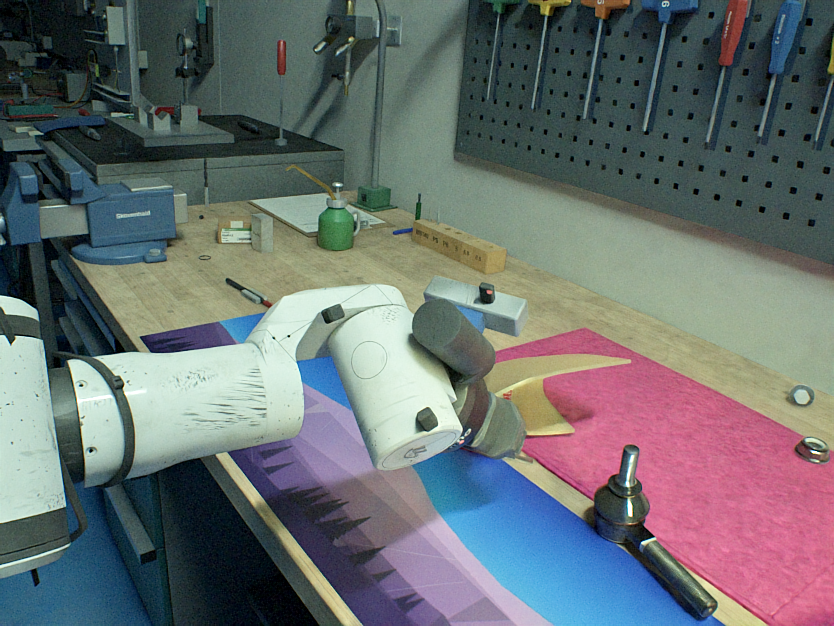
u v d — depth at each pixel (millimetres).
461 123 1521
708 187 1074
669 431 839
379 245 1460
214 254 1335
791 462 792
